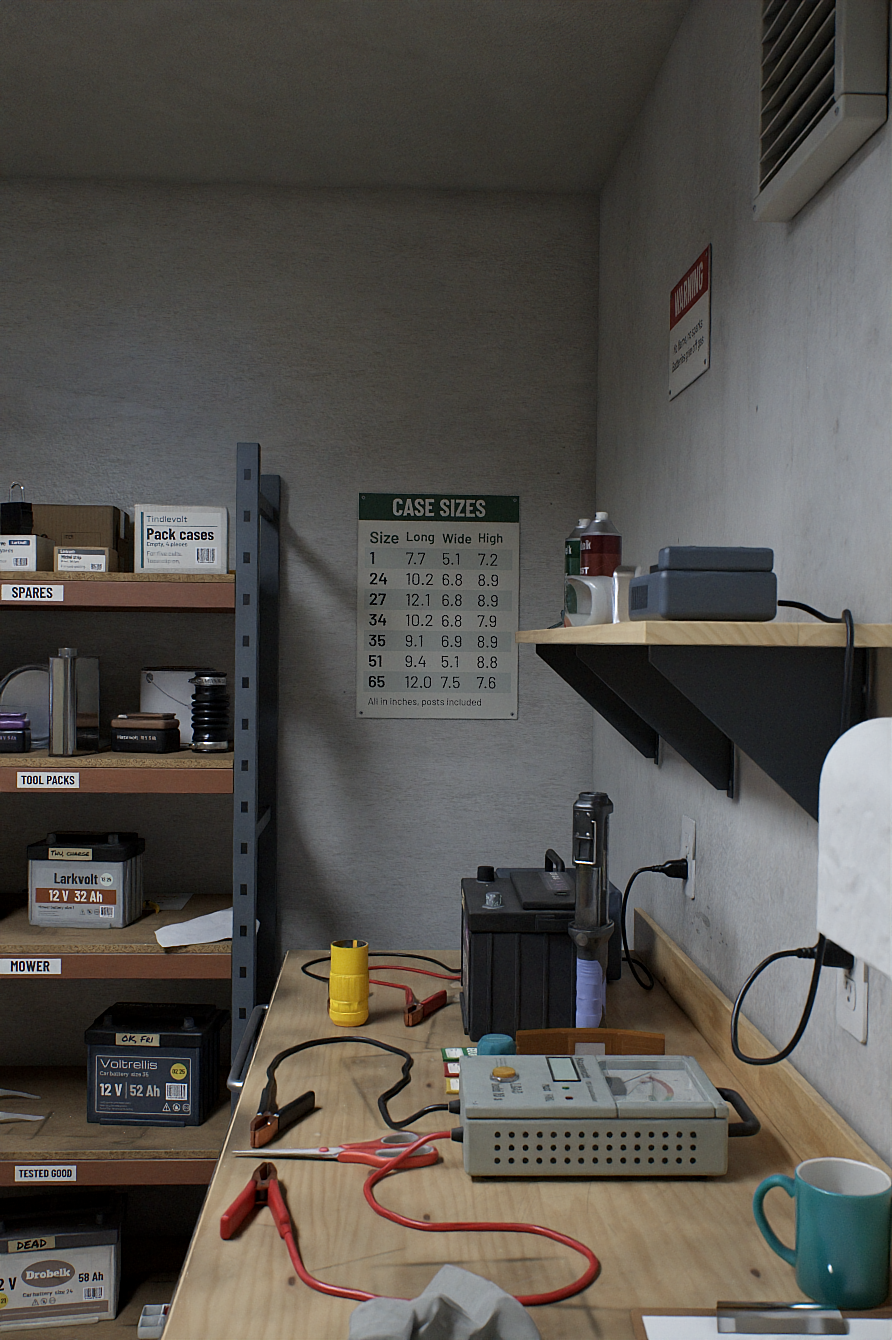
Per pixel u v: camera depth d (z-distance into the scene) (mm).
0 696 2638
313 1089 1571
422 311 2891
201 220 2863
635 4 2041
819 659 1235
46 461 2856
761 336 1627
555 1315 1049
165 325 2863
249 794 2393
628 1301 1072
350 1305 1061
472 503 2899
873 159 1255
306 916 2902
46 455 2856
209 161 2732
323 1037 1778
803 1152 1366
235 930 2396
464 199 2891
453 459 2900
